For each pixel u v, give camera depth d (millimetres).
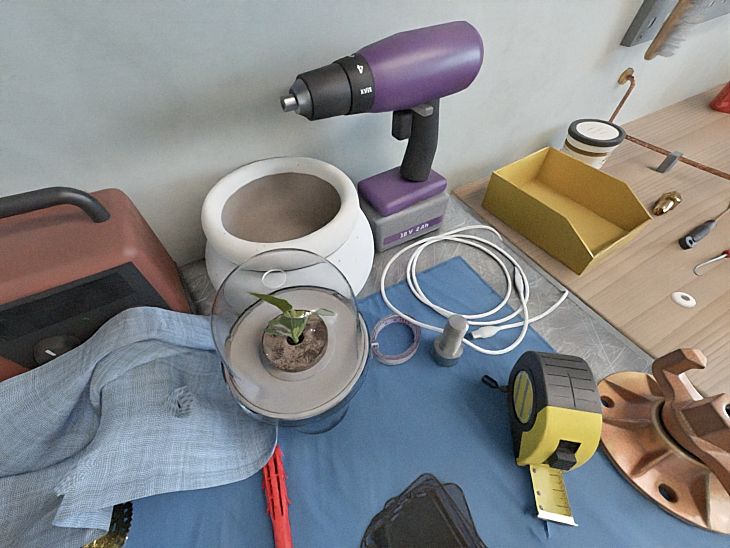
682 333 422
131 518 260
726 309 446
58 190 255
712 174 643
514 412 293
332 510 261
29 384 260
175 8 273
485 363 341
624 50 601
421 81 298
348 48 357
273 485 260
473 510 261
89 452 216
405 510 260
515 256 440
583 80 599
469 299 394
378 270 424
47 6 245
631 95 717
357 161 466
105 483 208
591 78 607
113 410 233
